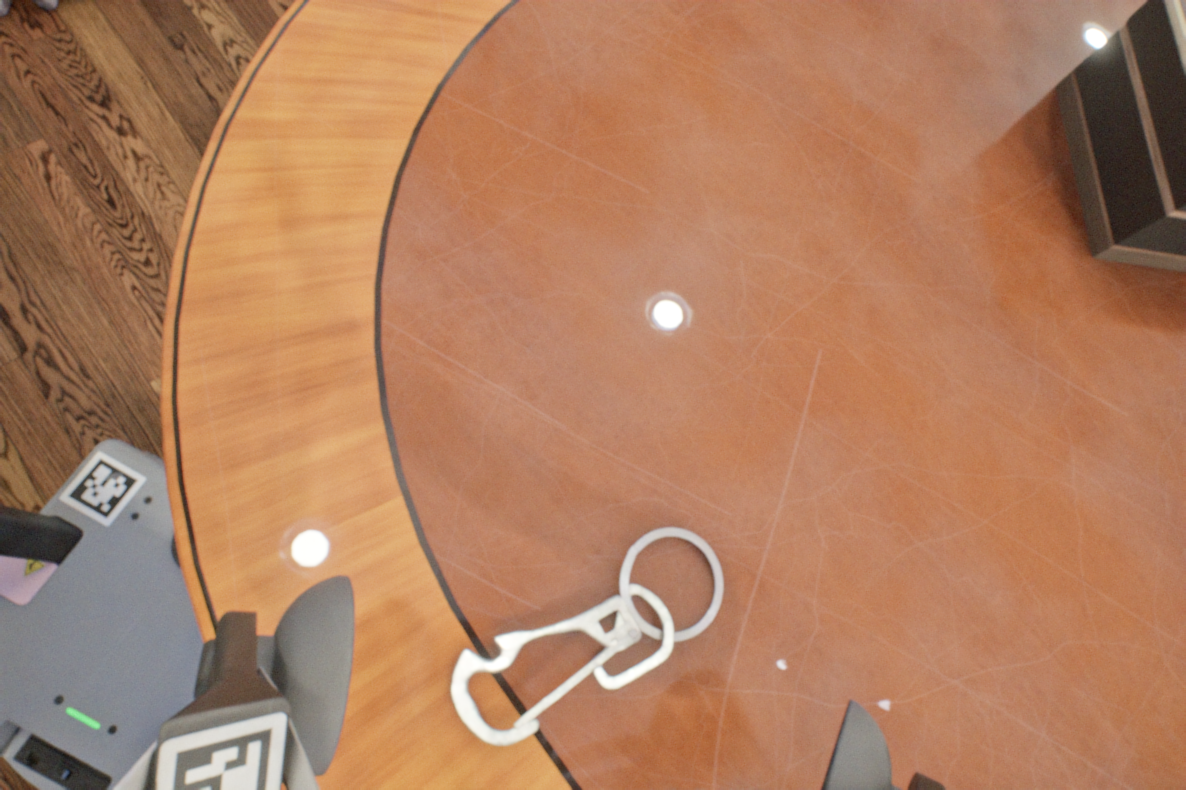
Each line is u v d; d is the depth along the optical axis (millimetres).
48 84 998
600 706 187
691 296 229
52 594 678
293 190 213
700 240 236
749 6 274
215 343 194
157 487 725
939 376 240
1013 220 268
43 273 919
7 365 877
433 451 198
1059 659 217
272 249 206
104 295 926
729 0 273
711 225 239
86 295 922
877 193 258
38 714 648
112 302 926
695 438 215
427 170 224
